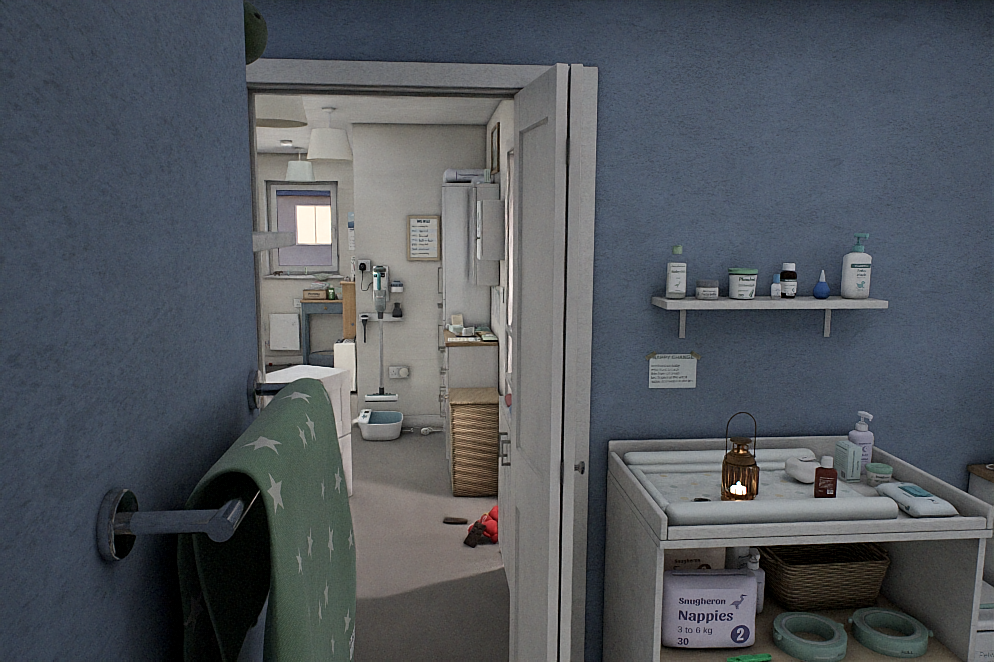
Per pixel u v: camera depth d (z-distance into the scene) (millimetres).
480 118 5321
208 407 733
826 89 2233
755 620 2146
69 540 448
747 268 2237
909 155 2285
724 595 1960
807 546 2371
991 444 2445
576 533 2340
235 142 843
